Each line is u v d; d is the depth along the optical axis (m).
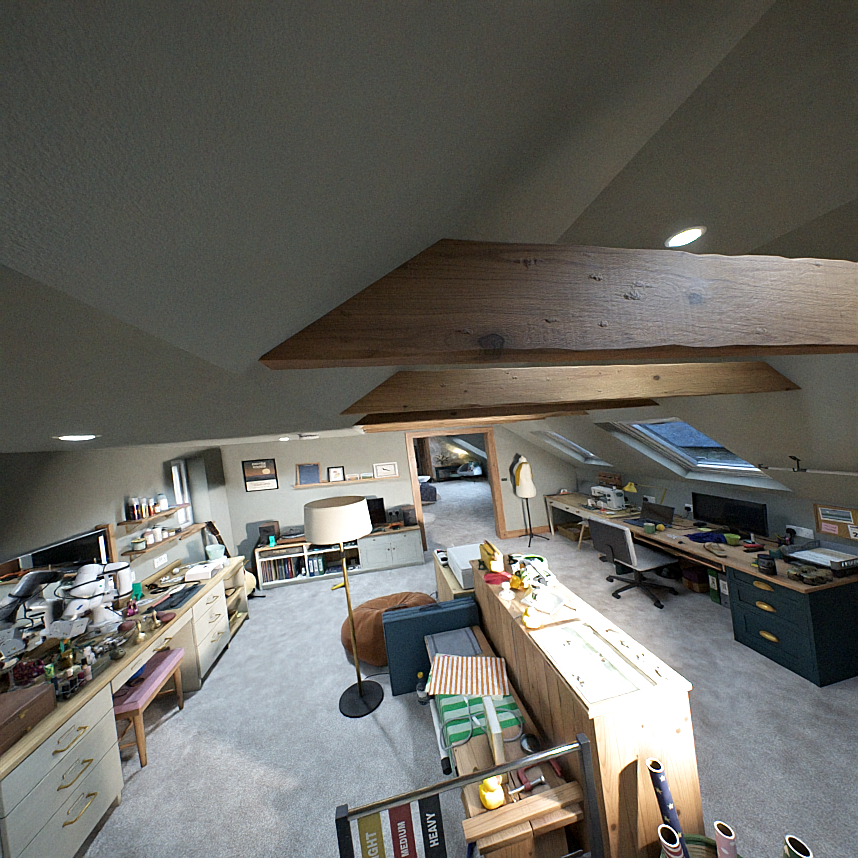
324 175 0.162
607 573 3.209
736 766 1.370
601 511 3.465
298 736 1.662
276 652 2.354
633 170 0.596
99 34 0.080
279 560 3.485
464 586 2.147
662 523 2.912
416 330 0.318
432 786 0.733
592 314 0.359
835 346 0.440
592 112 0.302
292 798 1.372
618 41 0.229
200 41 0.092
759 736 1.490
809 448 1.657
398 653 1.881
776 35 0.398
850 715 1.558
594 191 0.602
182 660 1.924
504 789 1.045
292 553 3.491
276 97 0.117
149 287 0.151
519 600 1.563
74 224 0.110
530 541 4.143
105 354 0.206
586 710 0.936
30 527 1.640
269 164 0.138
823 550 2.033
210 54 0.096
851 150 0.587
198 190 0.128
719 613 2.432
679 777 0.985
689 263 0.390
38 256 0.111
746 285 0.408
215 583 2.336
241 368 0.284
